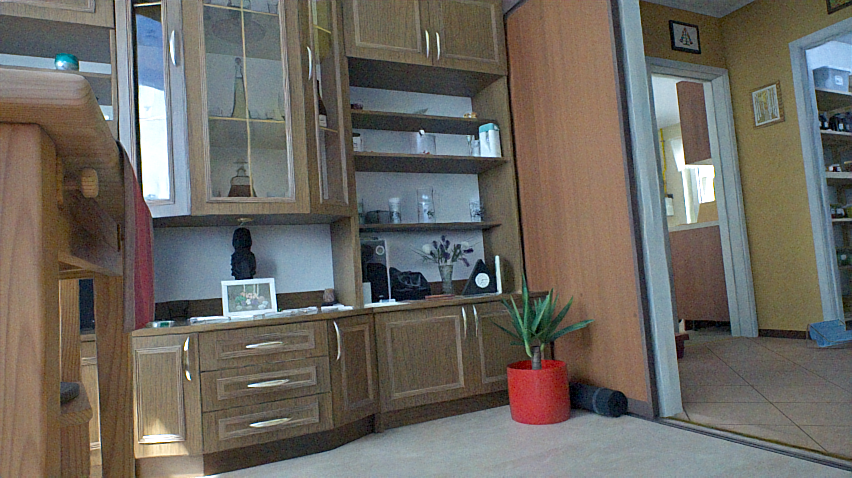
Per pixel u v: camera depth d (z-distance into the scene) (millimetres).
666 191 7446
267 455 1877
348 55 2392
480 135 2798
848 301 4062
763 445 1673
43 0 1905
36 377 359
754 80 3955
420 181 2885
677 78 4100
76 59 1985
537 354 2213
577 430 1993
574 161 2386
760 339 3840
